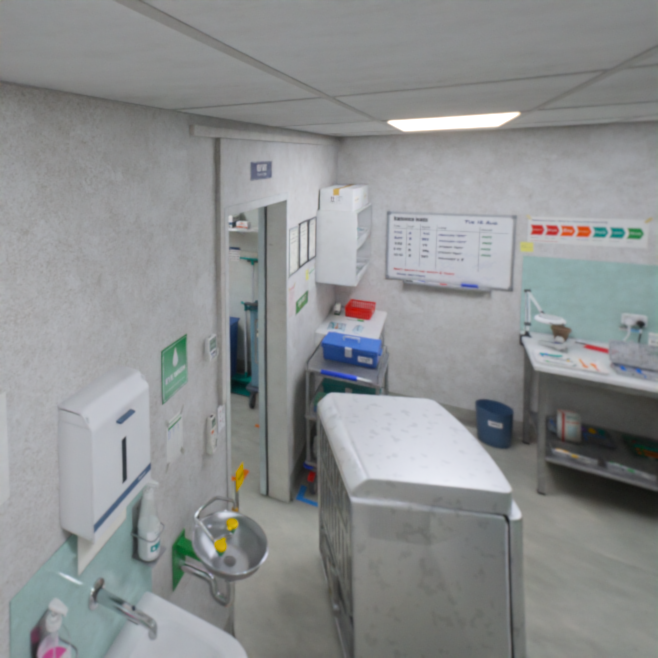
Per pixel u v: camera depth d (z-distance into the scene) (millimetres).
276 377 3267
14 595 1188
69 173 1278
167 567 1855
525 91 1510
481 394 4219
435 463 2183
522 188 3925
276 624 2535
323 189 3857
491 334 4132
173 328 1825
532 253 3943
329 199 3841
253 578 2778
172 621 1601
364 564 2107
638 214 3650
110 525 1450
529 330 4006
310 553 2941
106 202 1425
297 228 3343
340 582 2404
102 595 1436
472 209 4090
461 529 2045
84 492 1257
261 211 3172
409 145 4253
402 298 4414
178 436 1890
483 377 4196
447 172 4143
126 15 596
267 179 2749
